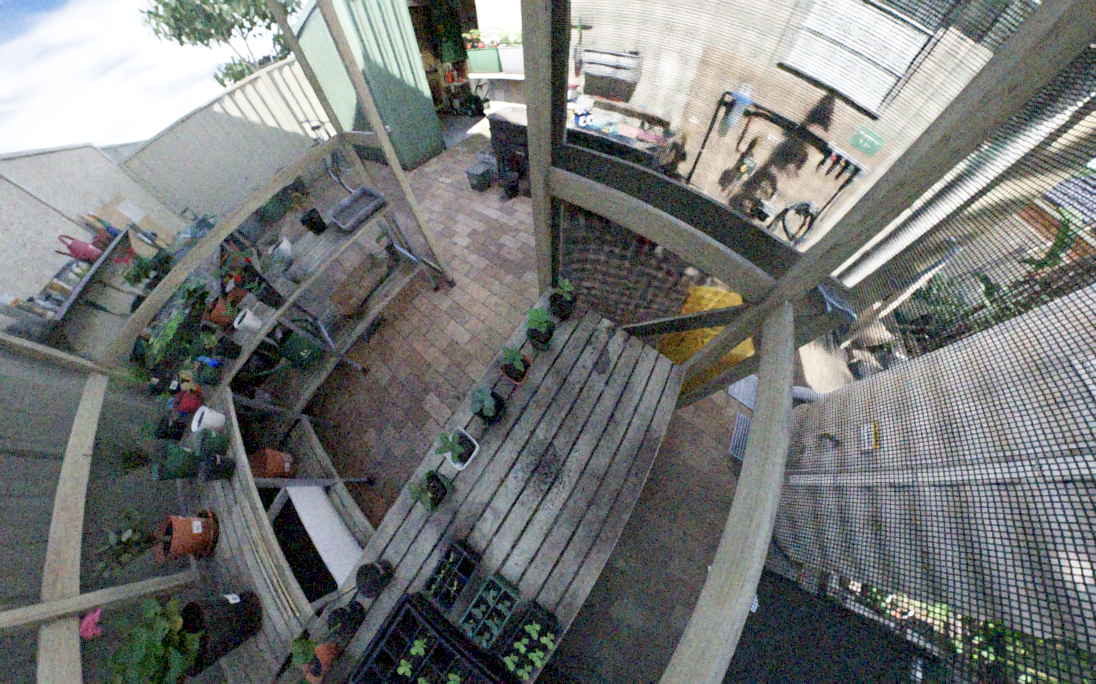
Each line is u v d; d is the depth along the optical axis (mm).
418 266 1444
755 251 417
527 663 317
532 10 243
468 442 512
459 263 1843
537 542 467
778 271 372
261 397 885
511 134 1745
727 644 150
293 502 626
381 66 1617
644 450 560
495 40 1325
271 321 726
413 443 1229
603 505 504
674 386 635
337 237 955
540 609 385
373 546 432
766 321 404
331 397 1317
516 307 1648
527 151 1813
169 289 472
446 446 454
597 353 678
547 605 404
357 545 727
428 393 1368
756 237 395
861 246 210
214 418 475
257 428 906
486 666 311
